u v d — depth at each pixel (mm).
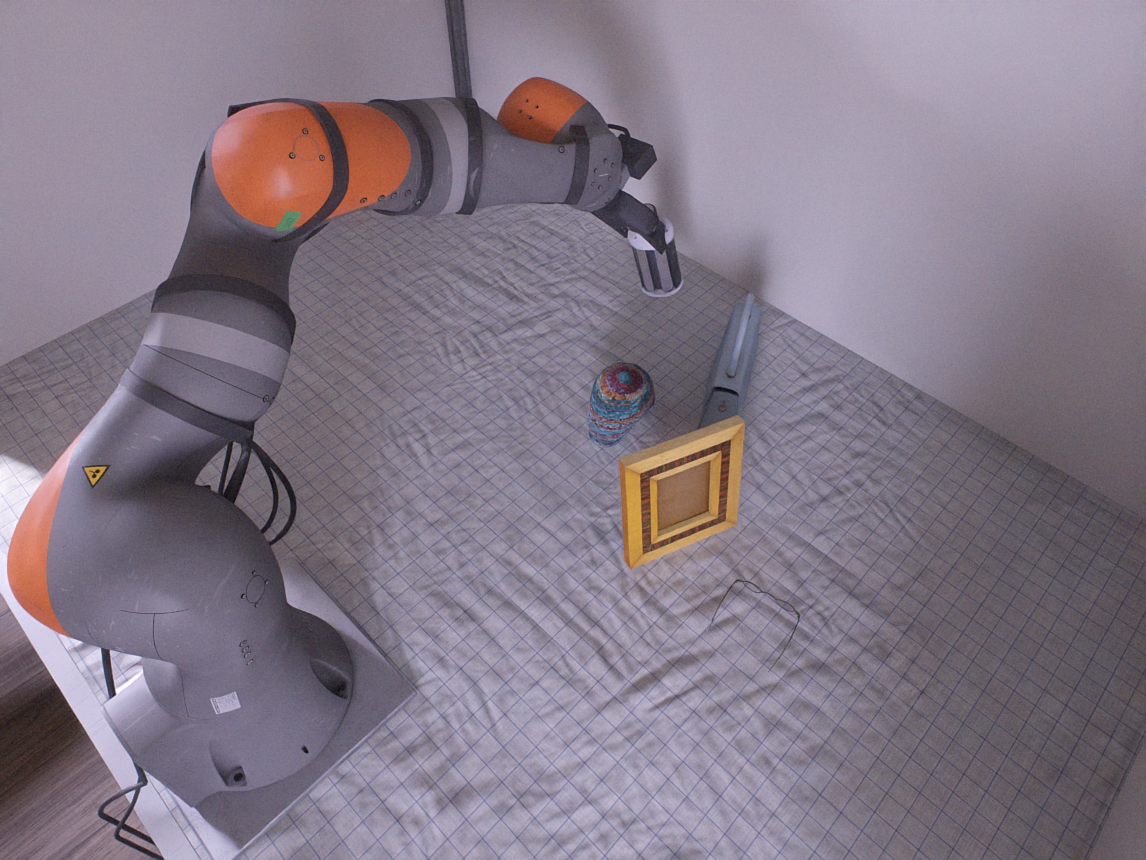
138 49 1316
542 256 1657
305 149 743
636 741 1019
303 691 946
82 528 692
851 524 1235
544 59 1630
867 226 1306
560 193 996
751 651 1099
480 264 1638
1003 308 1216
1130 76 934
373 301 1561
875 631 1120
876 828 956
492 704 1048
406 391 1407
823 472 1300
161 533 696
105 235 1446
